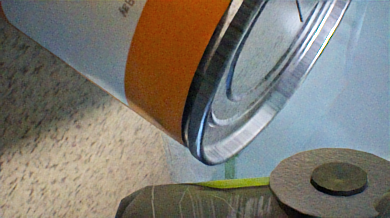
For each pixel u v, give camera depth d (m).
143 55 0.162
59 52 0.181
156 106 0.169
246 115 0.200
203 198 0.087
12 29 0.224
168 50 0.158
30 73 0.245
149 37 0.159
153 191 0.089
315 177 0.088
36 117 0.264
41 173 0.290
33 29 0.181
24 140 0.266
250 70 0.182
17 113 0.252
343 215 0.083
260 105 0.206
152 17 0.158
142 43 0.161
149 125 0.353
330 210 0.084
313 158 0.093
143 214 0.086
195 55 0.156
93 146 0.316
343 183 0.087
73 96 0.278
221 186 0.089
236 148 0.196
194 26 0.154
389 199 0.084
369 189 0.087
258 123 0.204
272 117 0.206
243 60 0.174
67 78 0.267
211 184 0.090
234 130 0.199
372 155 0.093
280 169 0.091
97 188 0.344
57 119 0.277
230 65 0.169
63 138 0.290
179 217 0.085
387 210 0.083
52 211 0.318
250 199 0.087
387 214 0.083
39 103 0.261
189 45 0.156
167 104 0.166
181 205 0.086
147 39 0.160
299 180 0.089
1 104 0.241
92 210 0.353
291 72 0.210
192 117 0.162
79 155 0.309
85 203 0.342
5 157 0.261
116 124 0.322
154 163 0.387
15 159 0.268
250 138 0.200
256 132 0.202
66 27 0.171
